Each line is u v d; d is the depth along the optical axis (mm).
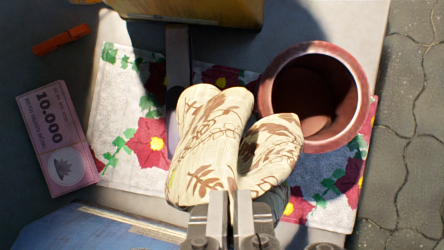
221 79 608
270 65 476
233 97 278
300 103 599
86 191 613
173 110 547
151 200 613
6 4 609
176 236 545
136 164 608
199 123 273
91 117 607
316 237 616
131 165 608
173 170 257
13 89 611
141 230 531
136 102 607
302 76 599
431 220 1169
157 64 607
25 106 597
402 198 1168
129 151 608
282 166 245
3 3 609
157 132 608
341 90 544
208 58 612
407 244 1170
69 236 447
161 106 608
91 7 610
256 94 532
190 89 364
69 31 596
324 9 613
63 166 595
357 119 477
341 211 610
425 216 1169
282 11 612
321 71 573
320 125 599
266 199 325
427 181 1168
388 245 1169
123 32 611
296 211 611
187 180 219
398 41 1164
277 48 613
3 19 610
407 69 1165
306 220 611
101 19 610
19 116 611
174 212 614
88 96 611
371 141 1166
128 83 607
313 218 611
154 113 608
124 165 608
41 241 429
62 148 595
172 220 614
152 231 539
